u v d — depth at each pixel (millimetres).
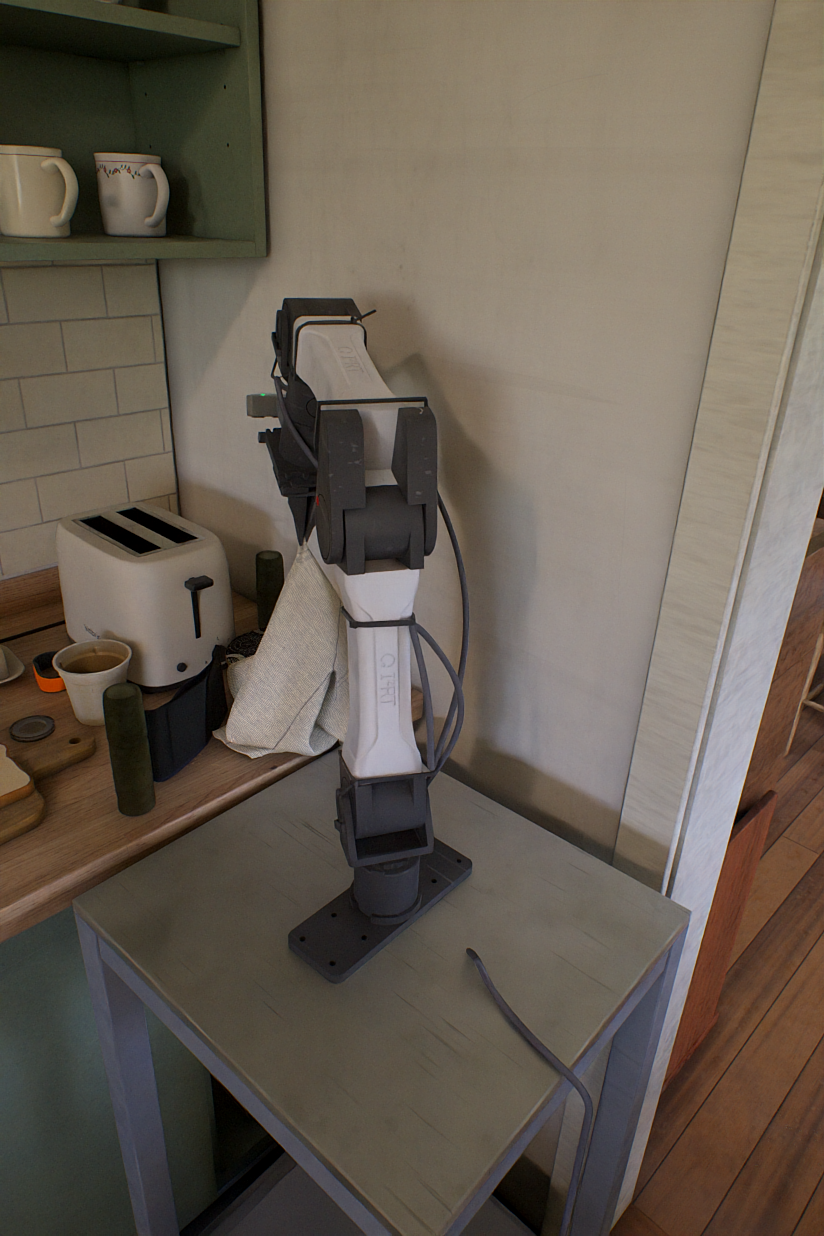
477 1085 657
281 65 1015
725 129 690
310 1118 628
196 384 1353
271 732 1008
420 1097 646
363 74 933
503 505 978
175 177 1179
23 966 892
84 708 1051
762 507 762
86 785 961
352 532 670
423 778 758
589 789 1016
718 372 739
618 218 777
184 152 1148
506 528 985
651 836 950
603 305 814
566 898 839
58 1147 1023
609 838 1017
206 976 739
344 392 685
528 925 805
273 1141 1491
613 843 1015
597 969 762
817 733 2772
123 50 1074
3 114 1089
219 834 903
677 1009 1194
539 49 781
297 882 844
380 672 717
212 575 1126
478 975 751
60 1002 946
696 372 769
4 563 1305
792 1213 1431
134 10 913
